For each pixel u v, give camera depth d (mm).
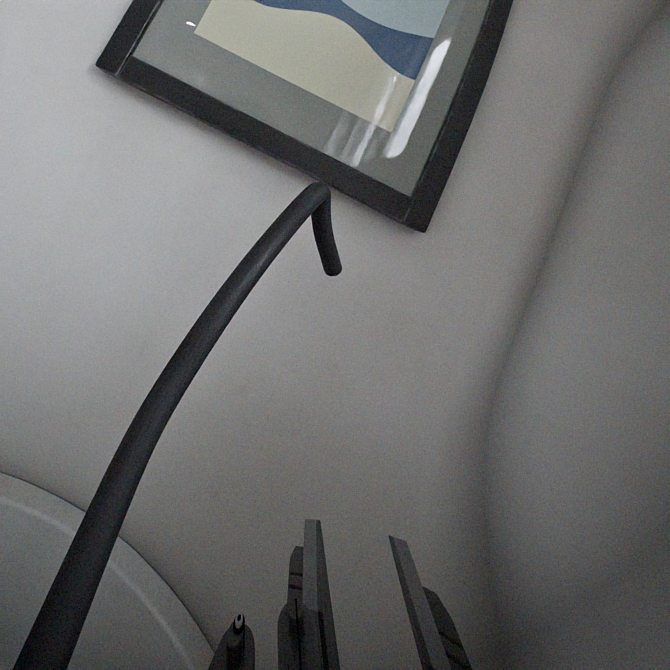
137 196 422
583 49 468
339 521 387
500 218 434
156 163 428
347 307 415
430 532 390
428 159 418
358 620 382
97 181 423
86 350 398
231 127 411
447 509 393
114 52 417
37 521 369
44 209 416
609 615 340
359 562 385
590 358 351
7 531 369
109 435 387
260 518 384
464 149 443
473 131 447
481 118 449
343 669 380
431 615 135
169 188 425
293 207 71
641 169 384
